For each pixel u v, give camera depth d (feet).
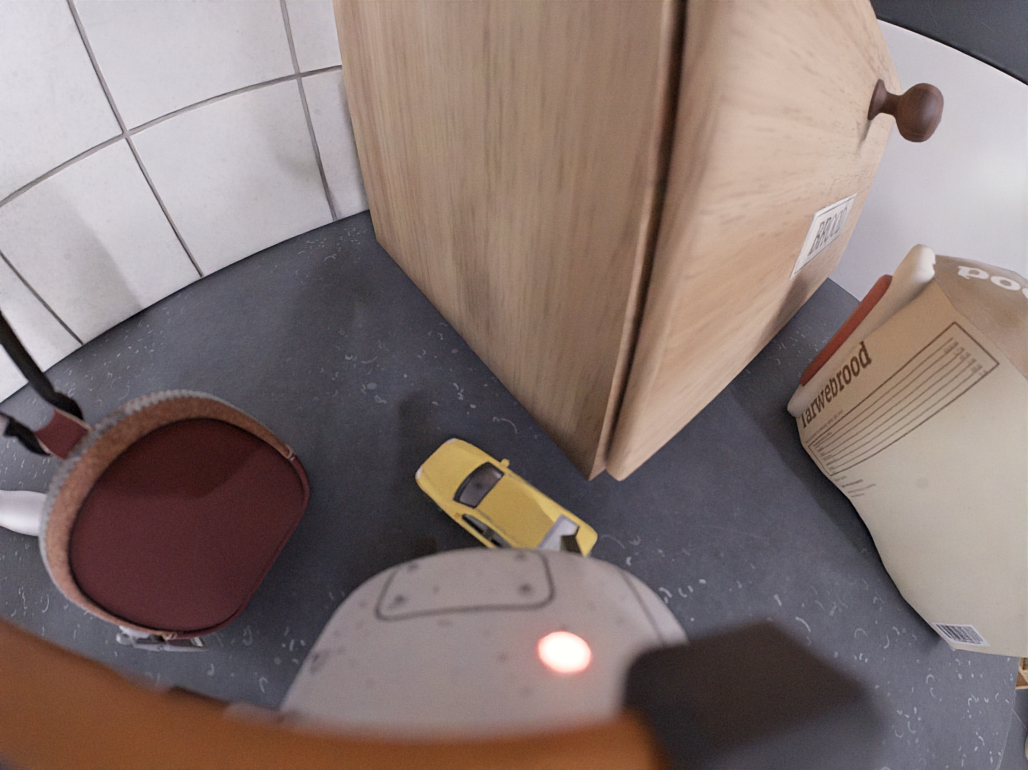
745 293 0.330
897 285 0.301
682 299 0.241
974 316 0.212
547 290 0.365
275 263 0.822
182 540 0.243
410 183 0.520
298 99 0.644
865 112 0.311
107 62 0.321
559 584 0.171
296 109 0.659
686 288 0.234
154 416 0.211
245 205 0.744
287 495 0.390
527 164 0.289
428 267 0.632
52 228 0.425
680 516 0.468
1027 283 0.216
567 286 0.334
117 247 0.570
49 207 0.397
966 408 0.230
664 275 0.237
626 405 0.347
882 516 0.376
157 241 0.638
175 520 0.234
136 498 0.197
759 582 0.403
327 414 0.547
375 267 0.800
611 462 0.422
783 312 0.551
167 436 0.222
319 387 0.580
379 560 0.417
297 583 0.387
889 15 0.467
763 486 0.495
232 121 0.584
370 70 0.435
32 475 0.398
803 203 0.310
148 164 0.514
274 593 0.374
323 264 0.812
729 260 0.255
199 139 0.561
